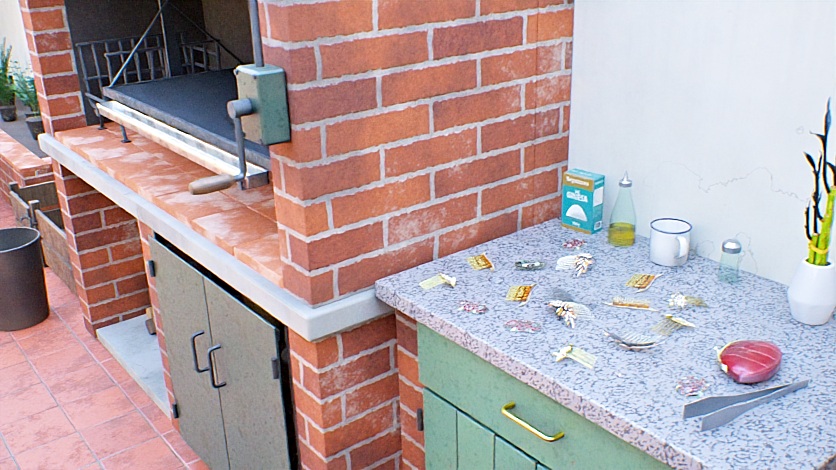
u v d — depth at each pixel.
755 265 1.709
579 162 2.022
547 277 1.725
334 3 1.517
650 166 1.856
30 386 3.000
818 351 1.418
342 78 1.573
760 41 1.577
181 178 2.431
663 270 1.739
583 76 1.943
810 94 1.527
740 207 1.702
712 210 1.757
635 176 1.897
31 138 5.068
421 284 1.709
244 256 1.897
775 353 1.355
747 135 1.648
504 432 1.554
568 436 1.411
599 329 1.512
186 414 2.494
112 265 3.261
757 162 1.646
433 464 1.795
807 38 1.505
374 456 1.913
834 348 1.425
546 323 1.539
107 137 2.895
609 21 1.844
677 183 1.810
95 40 2.980
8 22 6.242
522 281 1.710
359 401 1.835
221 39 3.131
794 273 1.644
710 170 1.736
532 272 1.750
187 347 2.321
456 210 1.856
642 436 1.233
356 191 1.668
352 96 1.599
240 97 1.555
